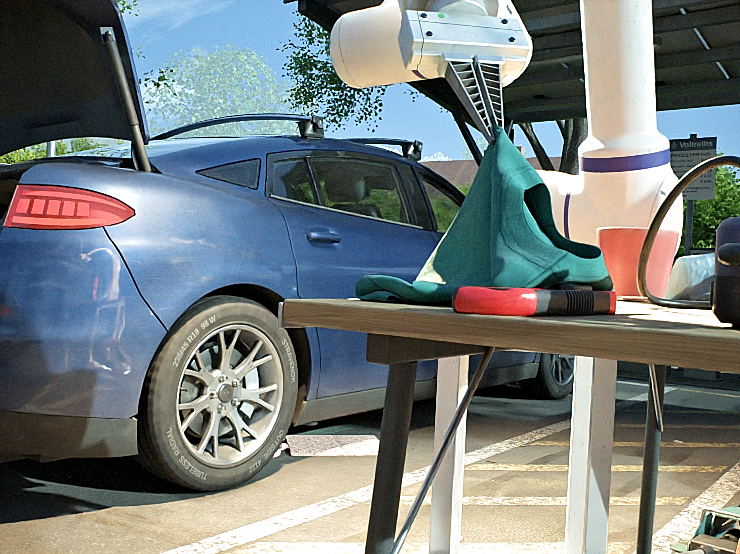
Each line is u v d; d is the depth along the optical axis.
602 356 0.432
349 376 3.059
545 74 6.791
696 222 17.446
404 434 0.618
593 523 1.269
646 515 1.236
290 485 2.641
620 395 5.062
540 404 4.567
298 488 2.609
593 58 1.258
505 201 0.587
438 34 0.683
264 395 2.745
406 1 0.733
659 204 1.248
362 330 0.543
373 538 0.615
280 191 4.779
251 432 2.649
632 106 1.248
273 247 2.661
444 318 0.499
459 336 0.492
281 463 2.931
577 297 0.525
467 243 0.648
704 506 2.587
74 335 2.093
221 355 2.545
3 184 3.134
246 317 2.566
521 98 7.767
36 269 2.065
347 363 3.038
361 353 3.112
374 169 4.168
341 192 3.748
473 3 0.703
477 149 7.578
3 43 2.904
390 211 18.410
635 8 1.209
